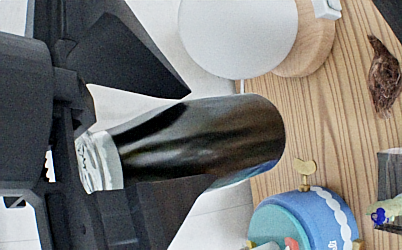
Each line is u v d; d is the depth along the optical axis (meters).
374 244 0.256
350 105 0.281
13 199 0.100
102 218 0.085
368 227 0.263
